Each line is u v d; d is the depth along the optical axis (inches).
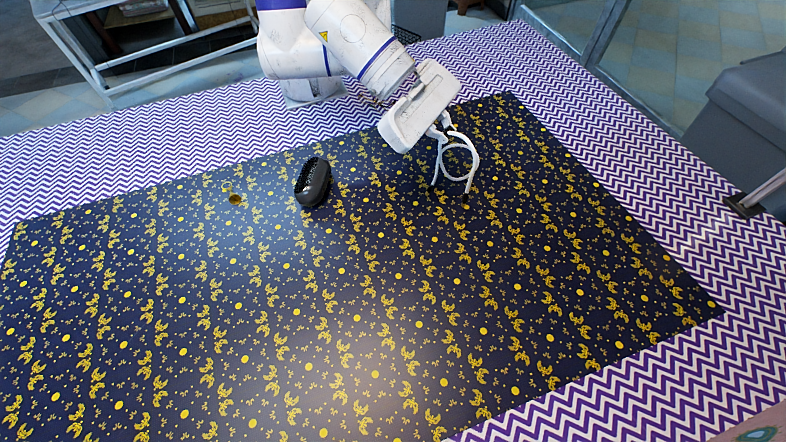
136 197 34.30
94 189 35.25
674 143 36.27
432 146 37.08
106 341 26.08
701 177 33.49
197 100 43.42
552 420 22.26
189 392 23.84
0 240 31.95
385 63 22.79
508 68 45.19
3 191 35.51
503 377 23.73
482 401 22.93
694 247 29.13
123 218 32.83
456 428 22.09
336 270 28.89
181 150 38.19
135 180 35.79
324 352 25.09
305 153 37.11
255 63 109.91
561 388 23.31
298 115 41.03
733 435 20.30
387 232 30.91
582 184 33.35
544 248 29.44
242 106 42.40
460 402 22.94
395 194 33.41
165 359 25.18
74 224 32.61
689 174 33.76
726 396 22.71
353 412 22.81
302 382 23.97
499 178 34.15
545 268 28.36
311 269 29.02
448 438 21.88
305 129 39.53
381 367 24.36
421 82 25.42
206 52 114.80
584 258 28.76
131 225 32.32
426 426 22.21
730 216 30.79
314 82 40.75
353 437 22.00
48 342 26.19
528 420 22.30
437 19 88.51
